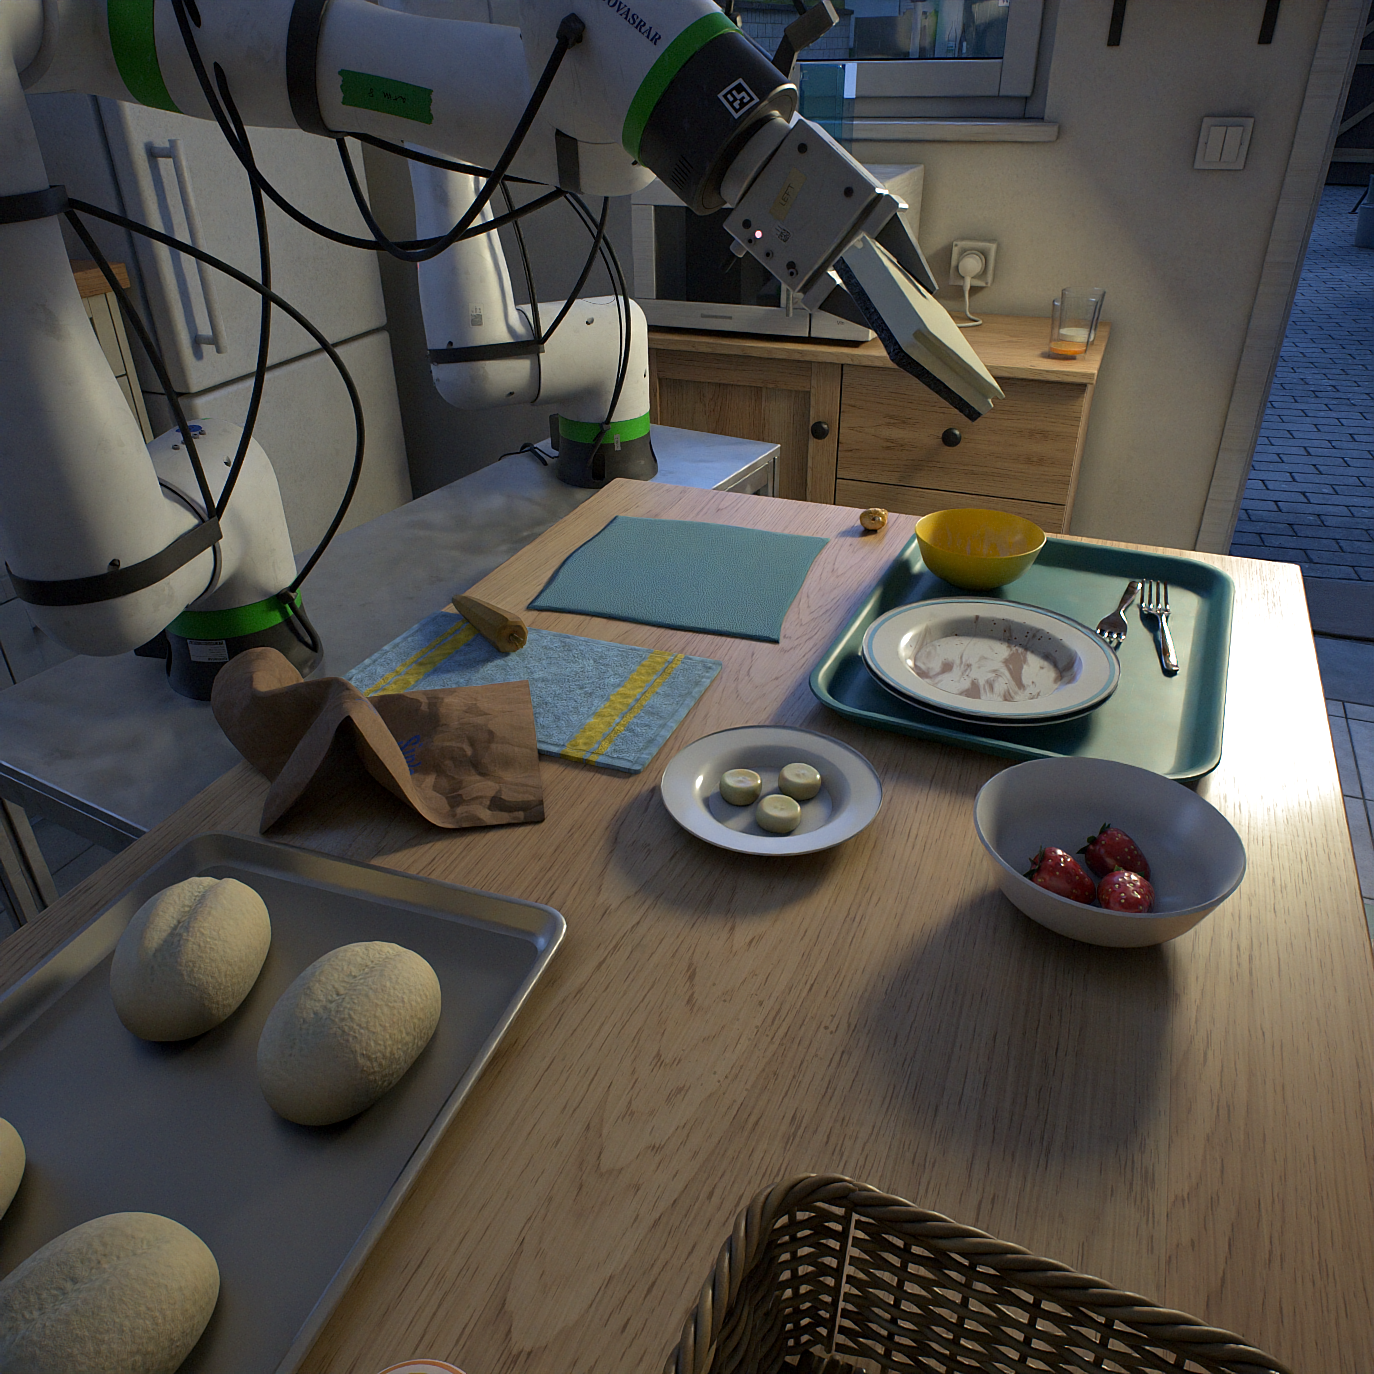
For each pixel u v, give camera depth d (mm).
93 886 687
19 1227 486
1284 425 3924
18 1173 493
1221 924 643
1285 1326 442
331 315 2250
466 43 811
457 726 819
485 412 2763
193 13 793
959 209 2126
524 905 640
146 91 842
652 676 898
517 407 2720
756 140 698
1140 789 684
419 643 954
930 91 2139
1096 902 652
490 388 1464
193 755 1003
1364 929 637
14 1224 488
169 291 1869
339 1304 456
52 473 799
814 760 772
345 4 817
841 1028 579
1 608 1791
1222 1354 349
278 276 2094
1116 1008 588
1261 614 986
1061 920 597
